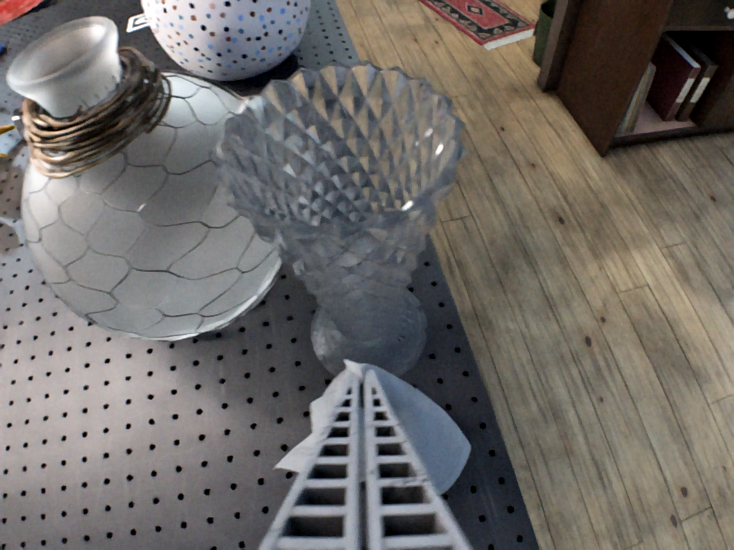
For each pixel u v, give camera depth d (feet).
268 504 1.157
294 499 0.301
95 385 1.353
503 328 4.294
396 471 0.356
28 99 0.815
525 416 3.855
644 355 4.047
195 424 1.279
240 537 1.114
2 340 1.454
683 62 4.618
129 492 1.180
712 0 3.442
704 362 3.952
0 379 1.374
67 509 1.152
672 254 4.595
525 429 3.797
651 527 3.268
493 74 6.303
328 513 0.288
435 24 7.094
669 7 3.488
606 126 5.076
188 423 1.281
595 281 4.488
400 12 7.375
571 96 5.649
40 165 0.849
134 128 0.832
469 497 1.139
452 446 0.945
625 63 4.386
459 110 5.911
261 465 1.212
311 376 1.338
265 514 1.144
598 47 4.761
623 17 4.162
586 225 4.849
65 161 0.811
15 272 1.609
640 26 3.960
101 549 1.096
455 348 1.368
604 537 3.278
